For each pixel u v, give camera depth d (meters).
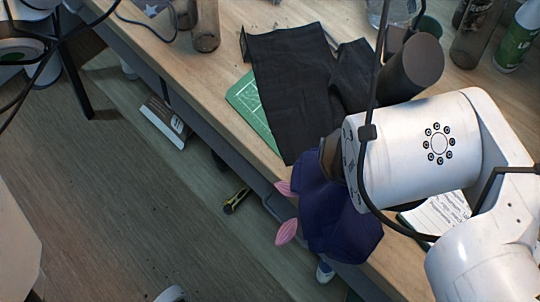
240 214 1.412
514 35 0.769
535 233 0.240
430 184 0.294
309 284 1.295
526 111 0.777
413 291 0.594
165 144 1.551
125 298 1.477
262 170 0.718
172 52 0.829
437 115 0.292
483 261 0.226
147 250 1.573
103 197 1.683
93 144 1.815
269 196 0.785
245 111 0.753
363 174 0.286
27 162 1.758
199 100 0.767
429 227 0.631
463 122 0.288
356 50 0.841
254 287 1.513
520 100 0.791
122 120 1.888
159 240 1.595
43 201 1.665
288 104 0.761
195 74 0.800
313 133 0.729
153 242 1.590
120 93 1.674
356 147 0.293
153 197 1.690
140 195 1.692
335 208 0.586
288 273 1.311
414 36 0.293
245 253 1.578
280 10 0.904
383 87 0.342
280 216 0.832
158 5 0.900
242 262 1.560
